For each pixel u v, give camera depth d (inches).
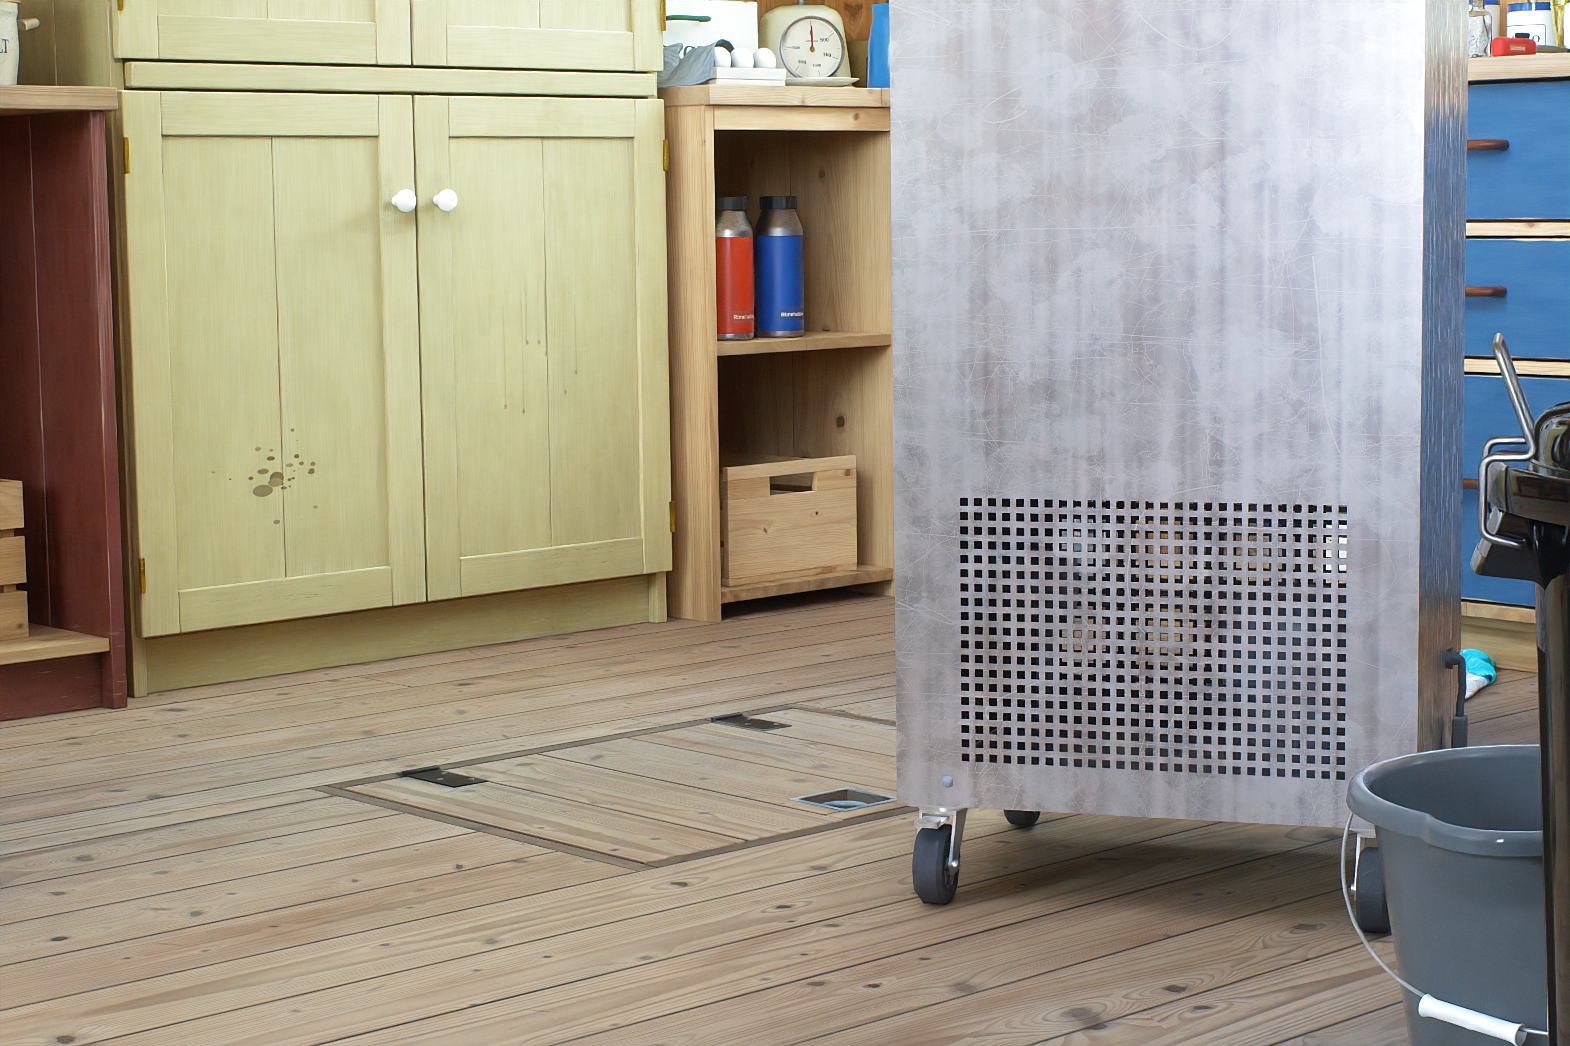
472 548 177.38
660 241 185.46
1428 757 92.36
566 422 181.66
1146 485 108.55
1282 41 105.20
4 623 158.60
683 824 128.13
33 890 117.44
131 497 161.44
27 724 155.11
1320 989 100.35
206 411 163.94
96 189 156.26
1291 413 106.57
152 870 120.68
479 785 137.28
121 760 144.66
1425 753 92.49
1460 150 117.94
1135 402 108.34
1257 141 105.87
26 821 130.62
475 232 175.81
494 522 178.38
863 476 201.01
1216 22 105.86
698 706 157.76
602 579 185.34
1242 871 117.87
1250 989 100.47
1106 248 108.04
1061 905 112.66
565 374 181.33
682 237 187.36
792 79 192.29
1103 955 105.20
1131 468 108.66
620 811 131.17
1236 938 107.33
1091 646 176.71
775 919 111.09
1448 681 117.99
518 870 119.78
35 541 164.20
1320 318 105.86
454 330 175.27
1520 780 93.22
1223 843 122.96
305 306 167.92
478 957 106.11
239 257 164.68
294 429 168.02
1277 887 115.09
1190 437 107.84
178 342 162.39
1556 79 160.89
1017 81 108.39
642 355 185.12
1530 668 165.10
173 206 161.55
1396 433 105.47
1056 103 108.02
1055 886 115.75
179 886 117.78
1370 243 105.01
